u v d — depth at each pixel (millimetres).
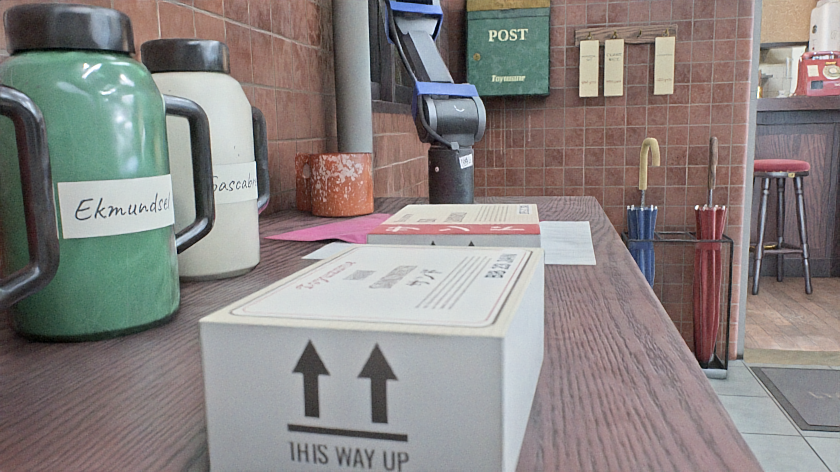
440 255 330
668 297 2698
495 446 208
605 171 2666
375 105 1634
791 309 3399
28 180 325
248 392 226
